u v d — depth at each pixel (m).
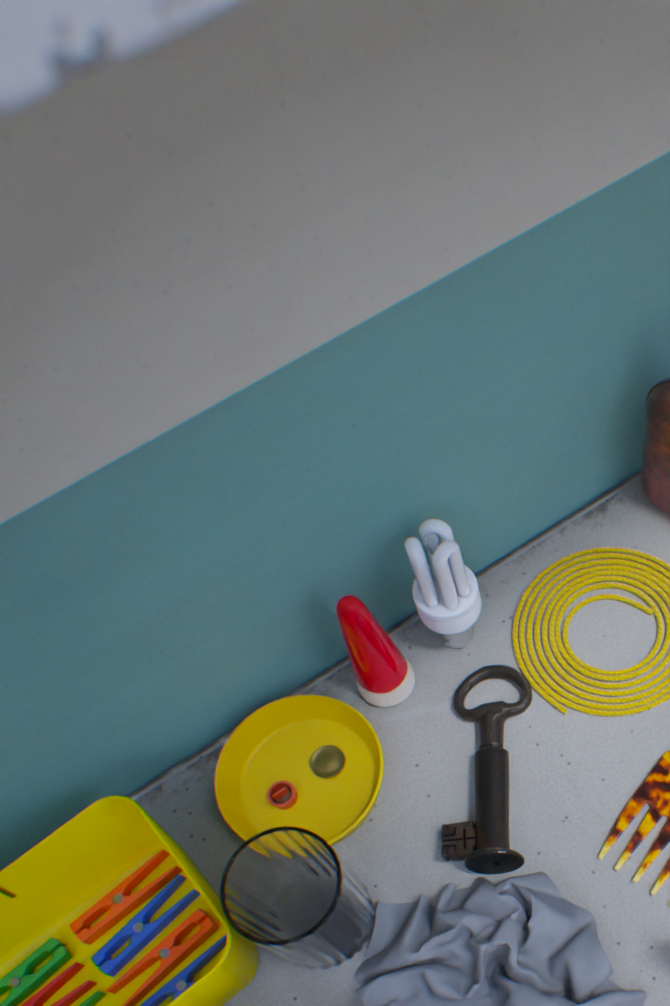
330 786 0.653
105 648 0.541
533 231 0.500
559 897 0.596
